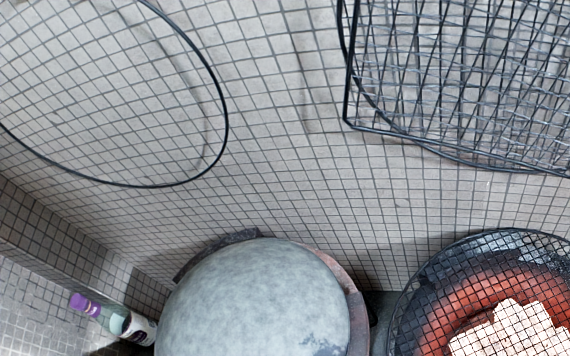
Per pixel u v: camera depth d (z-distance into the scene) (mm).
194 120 381
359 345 589
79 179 442
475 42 310
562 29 288
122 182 472
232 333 490
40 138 338
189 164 459
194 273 538
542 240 681
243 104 370
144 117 359
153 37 259
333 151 463
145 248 687
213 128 400
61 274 557
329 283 593
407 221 634
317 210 598
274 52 308
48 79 258
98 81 288
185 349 487
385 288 922
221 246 623
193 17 251
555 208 581
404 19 286
